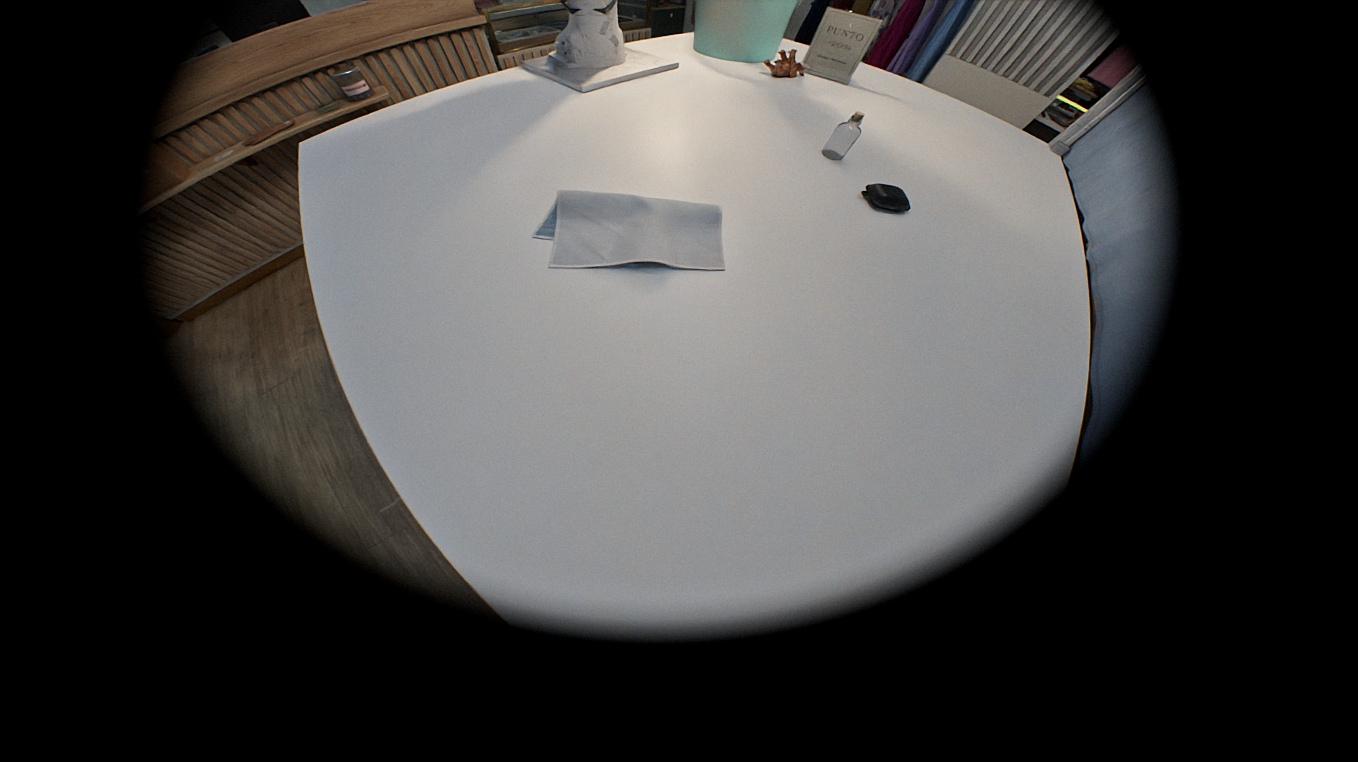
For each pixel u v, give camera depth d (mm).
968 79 1236
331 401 765
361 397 204
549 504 167
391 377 220
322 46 715
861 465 188
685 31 2903
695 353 256
